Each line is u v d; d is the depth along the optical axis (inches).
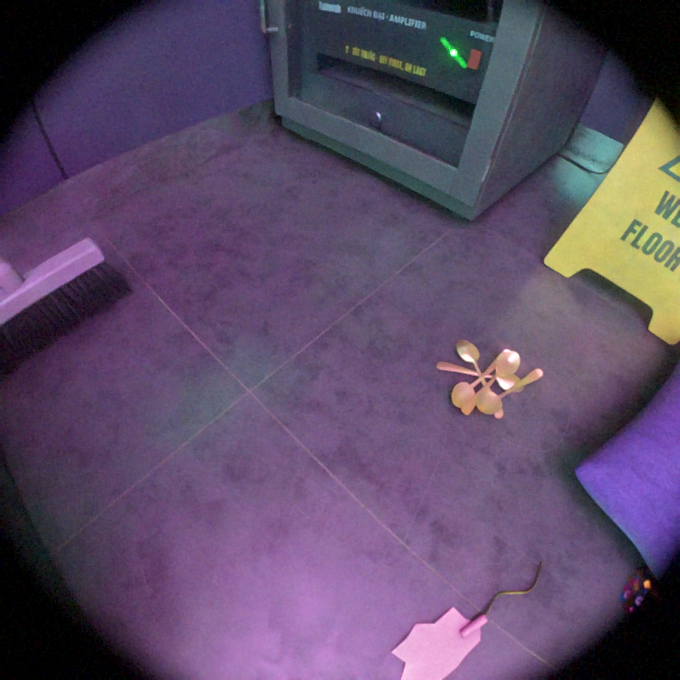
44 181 23.40
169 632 12.69
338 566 14.71
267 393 19.39
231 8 25.21
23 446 16.65
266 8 27.29
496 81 19.12
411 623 13.47
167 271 24.49
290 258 25.76
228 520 15.56
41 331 19.44
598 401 19.95
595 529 15.73
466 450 18.01
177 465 16.86
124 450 17.08
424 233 28.19
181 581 13.93
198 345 21.00
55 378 19.15
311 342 21.51
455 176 25.24
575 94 28.89
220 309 22.68
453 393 19.39
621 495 13.47
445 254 26.82
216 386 19.49
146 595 13.44
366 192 31.23
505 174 26.93
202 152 32.46
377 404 19.31
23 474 15.80
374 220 28.87
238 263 25.22
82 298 20.87
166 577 13.96
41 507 15.01
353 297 23.82
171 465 16.84
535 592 14.15
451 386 20.17
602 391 20.37
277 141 36.36
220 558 14.61
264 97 33.51
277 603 13.73
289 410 18.87
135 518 15.26
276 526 15.55
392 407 19.25
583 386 20.53
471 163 23.71
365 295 23.97
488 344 22.04
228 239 26.71
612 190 21.47
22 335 18.67
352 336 21.91
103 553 14.22
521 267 26.45
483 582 14.44
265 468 17.05
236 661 12.31
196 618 13.14
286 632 13.10
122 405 18.49
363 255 26.31
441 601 13.99
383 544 15.31
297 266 25.31
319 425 18.46
